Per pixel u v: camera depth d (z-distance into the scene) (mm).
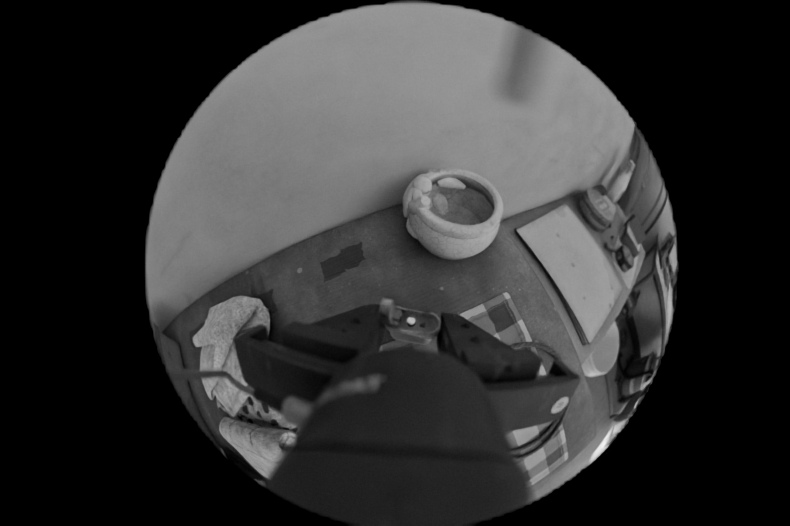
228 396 107
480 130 201
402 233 235
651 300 667
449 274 214
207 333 116
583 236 409
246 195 145
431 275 213
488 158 250
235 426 85
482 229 164
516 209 425
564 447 112
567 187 443
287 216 195
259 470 69
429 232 178
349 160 177
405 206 196
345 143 159
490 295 204
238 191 136
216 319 122
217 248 166
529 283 209
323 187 189
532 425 61
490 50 98
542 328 187
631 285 358
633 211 745
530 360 70
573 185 449
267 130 108
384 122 156
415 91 136
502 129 208
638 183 401
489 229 167
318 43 59
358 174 196
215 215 135
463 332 117
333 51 74
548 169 328
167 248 99
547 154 283
